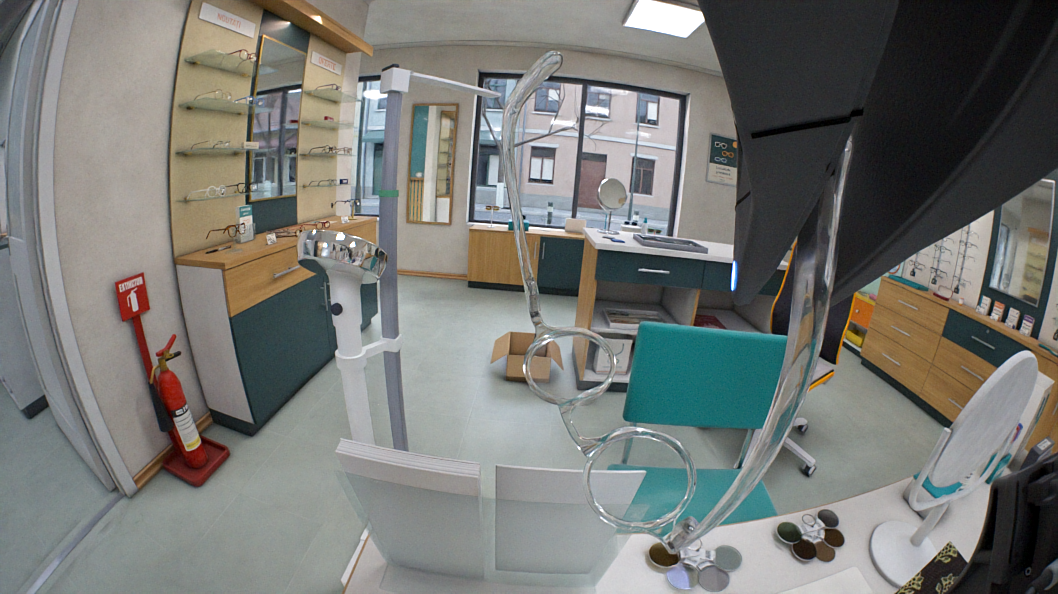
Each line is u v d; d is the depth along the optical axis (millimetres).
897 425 1557
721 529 381
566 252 3696
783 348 766
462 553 280
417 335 2646
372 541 342
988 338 1116
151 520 698
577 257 3705
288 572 777
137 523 648
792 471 1365
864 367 2409
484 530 386
